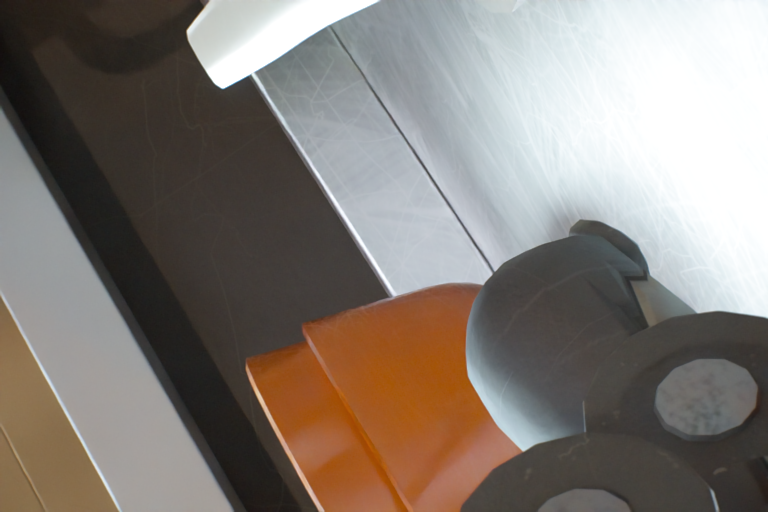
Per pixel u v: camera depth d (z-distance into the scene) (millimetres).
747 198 204
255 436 521
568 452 104
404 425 333
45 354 502
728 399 131
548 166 320
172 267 539
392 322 359
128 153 553
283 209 541
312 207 540
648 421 132
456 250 514
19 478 626
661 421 131
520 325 145
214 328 532
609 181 275
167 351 532
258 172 545
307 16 258
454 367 343
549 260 148
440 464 328
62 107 560
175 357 531
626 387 135
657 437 130
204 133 552
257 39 275
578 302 143
